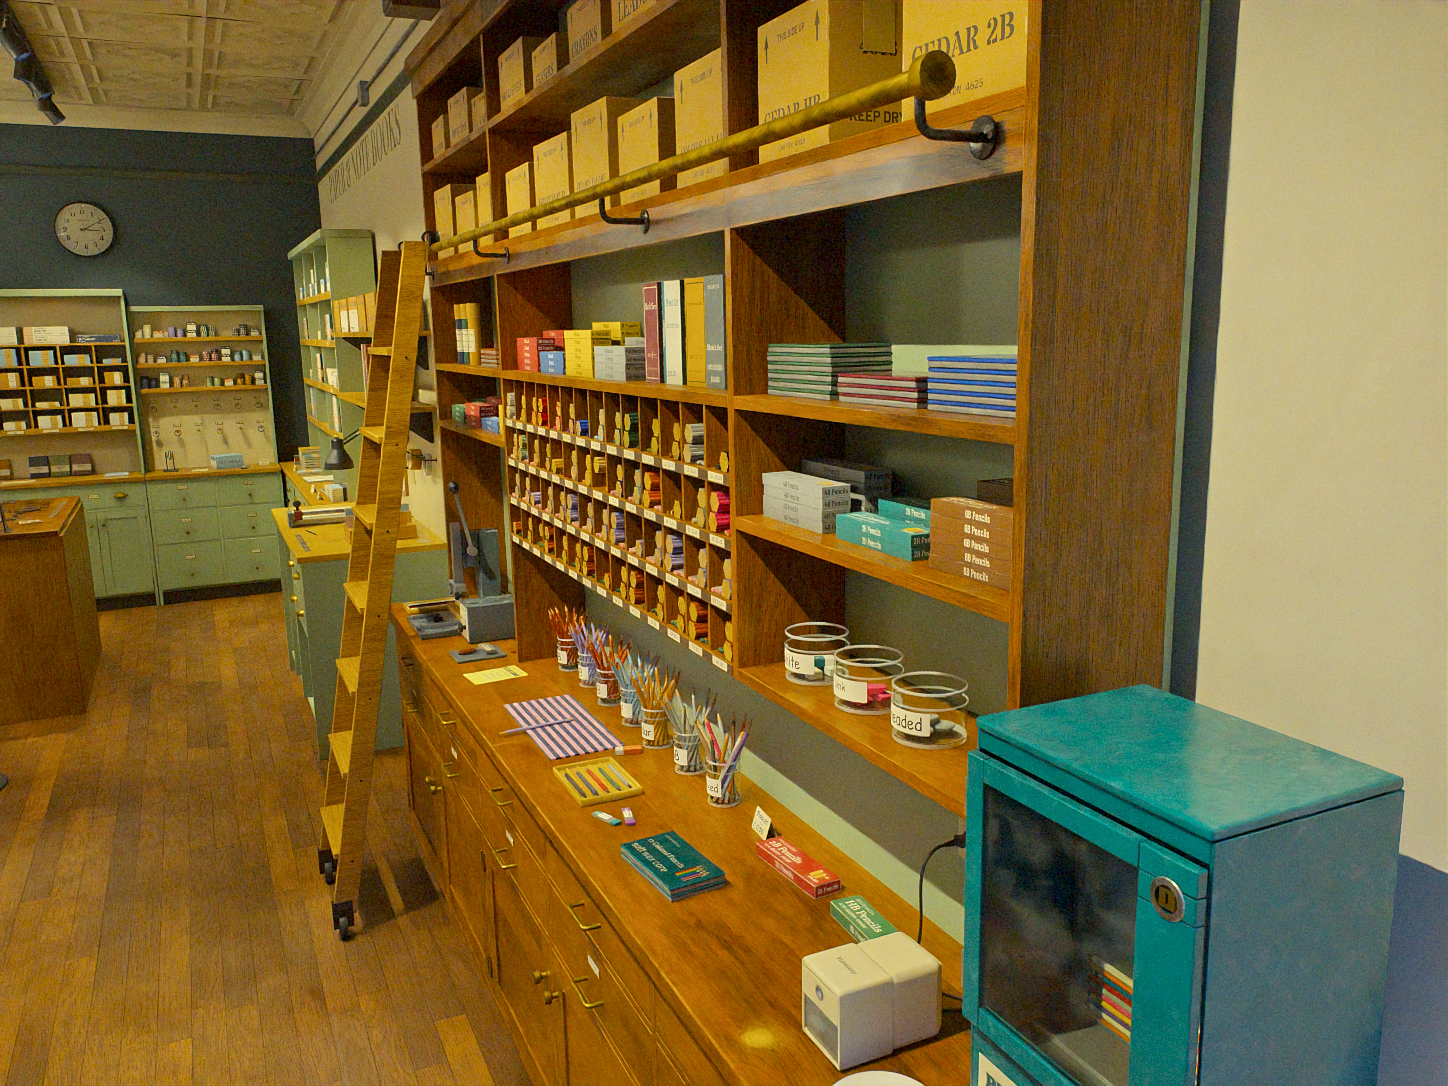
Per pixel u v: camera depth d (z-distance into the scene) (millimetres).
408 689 3780
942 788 1350
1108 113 1121
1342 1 1046
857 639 1881
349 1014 3082
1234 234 1175
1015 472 1166
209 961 3359
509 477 3075
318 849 3798
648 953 1691
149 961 3368
